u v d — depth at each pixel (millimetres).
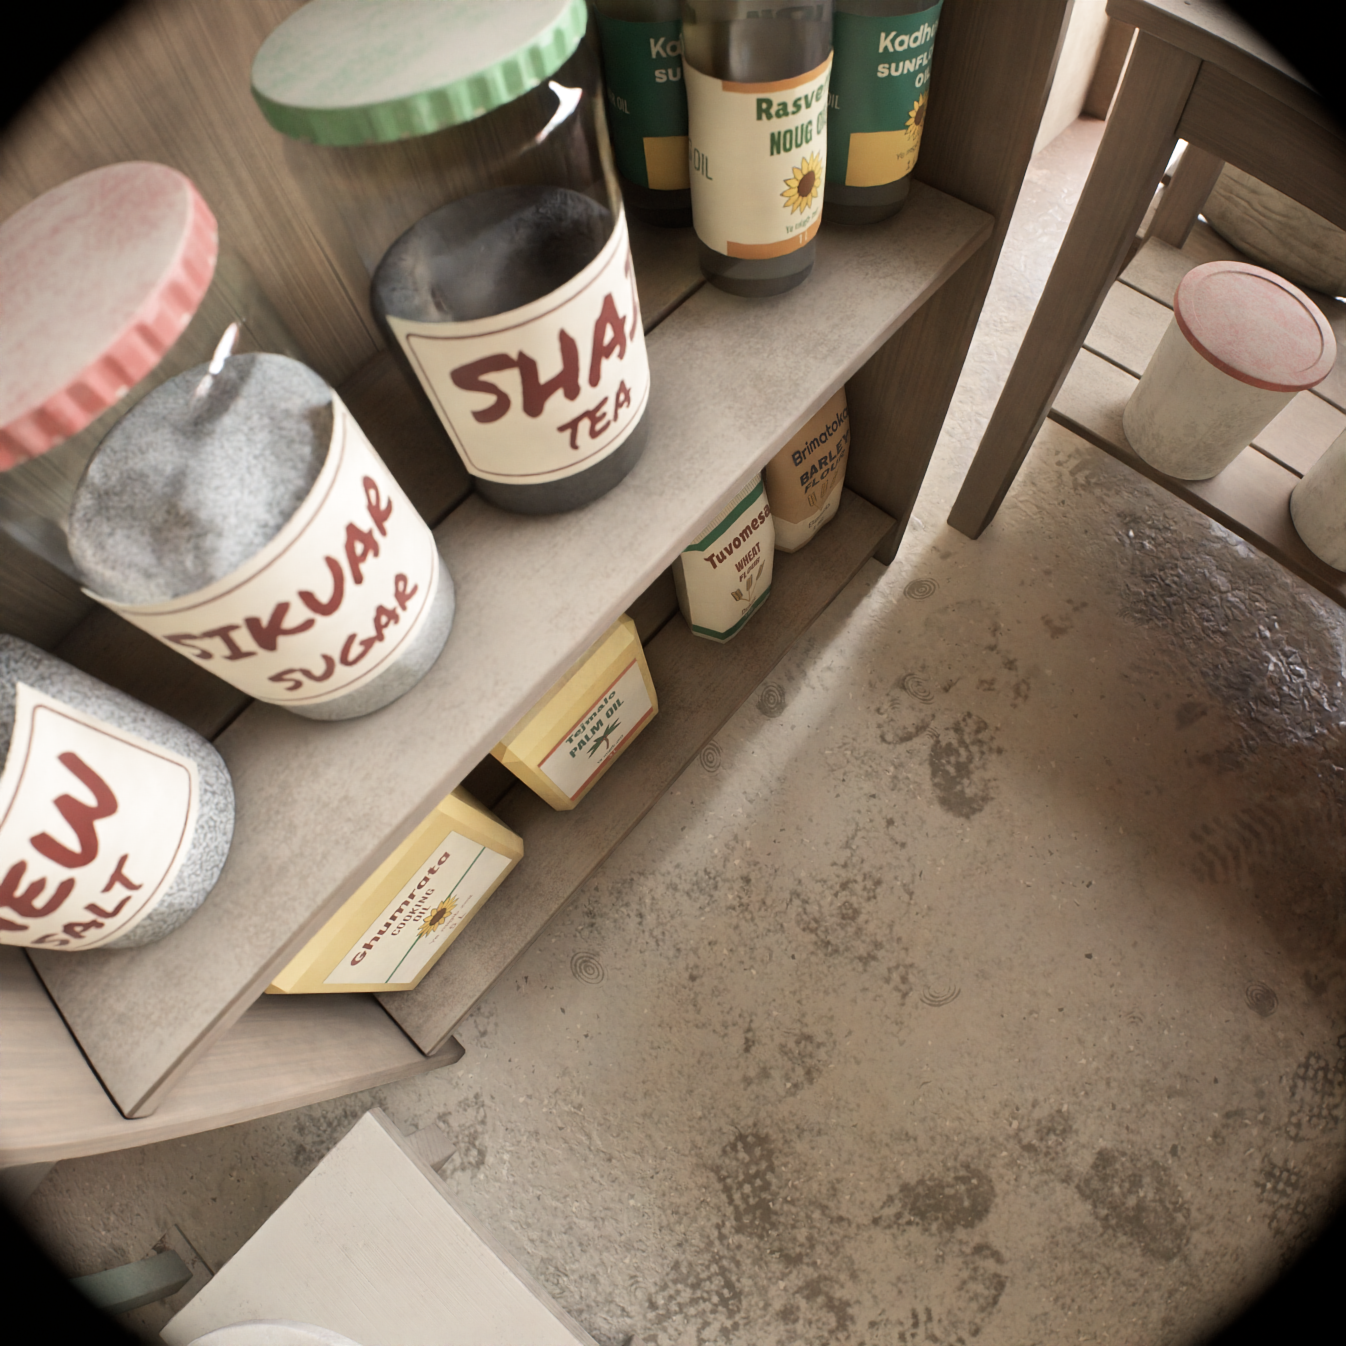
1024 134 451
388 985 651
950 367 656
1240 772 843
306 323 452
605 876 866
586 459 395
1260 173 444
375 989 632
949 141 492
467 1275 595
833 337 472
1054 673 911
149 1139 350
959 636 940
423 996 718
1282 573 934
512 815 780
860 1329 669
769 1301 687
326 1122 785
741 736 915
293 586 287
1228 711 872
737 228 432
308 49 237
